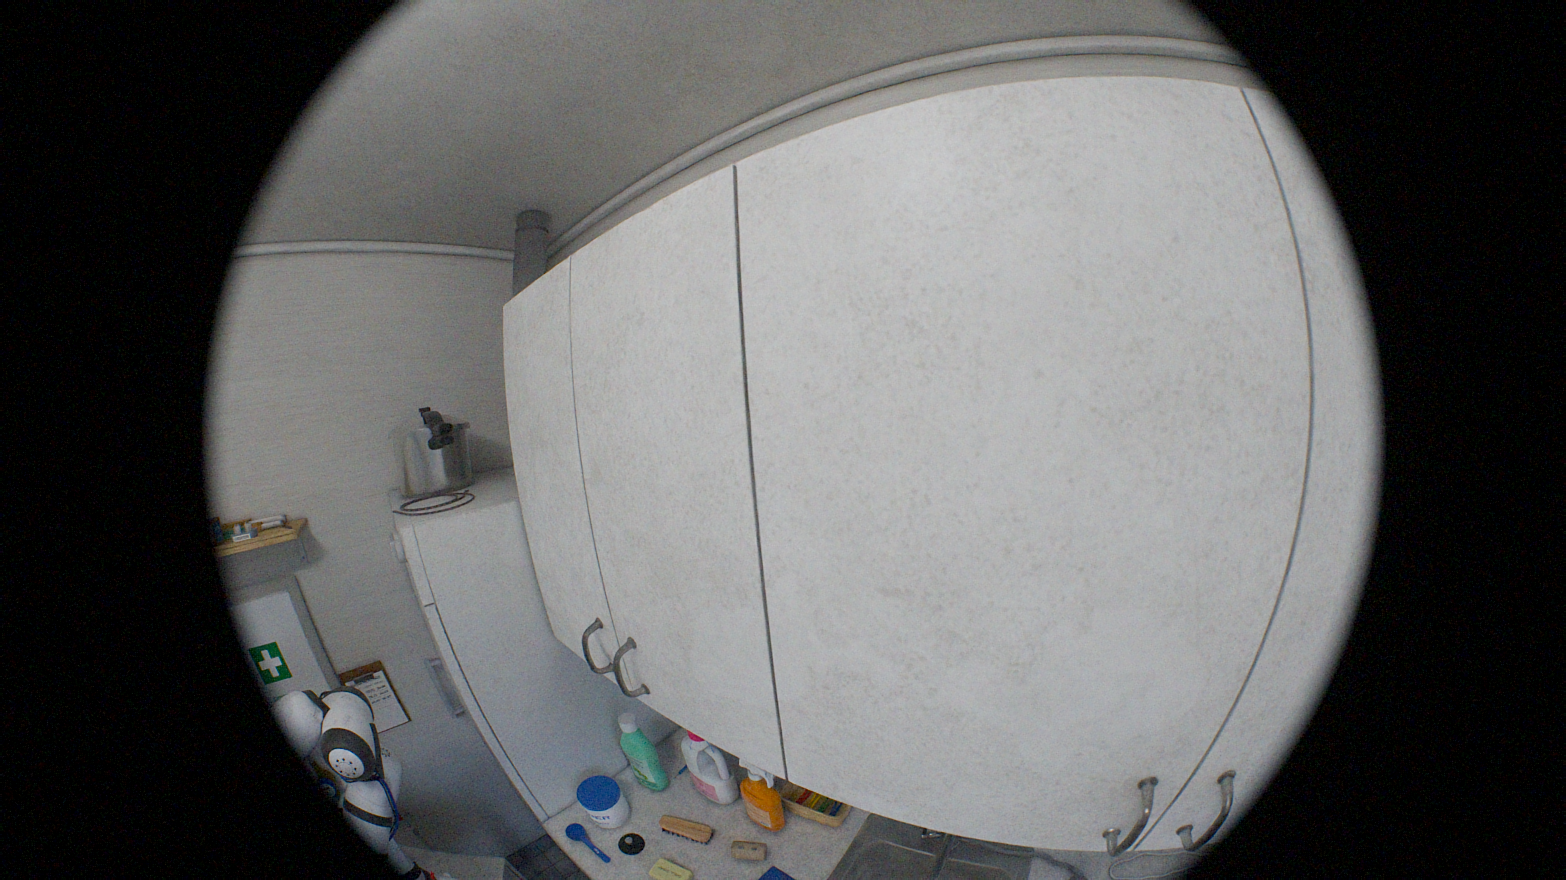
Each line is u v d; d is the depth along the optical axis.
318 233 0.485
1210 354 0.160
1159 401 0.185
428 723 0.762
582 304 0.479
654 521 0.447
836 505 0.318
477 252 0.991
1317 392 0.110
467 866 0.394
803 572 0.344
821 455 0.319
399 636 0.764
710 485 0.388
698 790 0.782
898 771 0.317
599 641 0.599
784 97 0.604
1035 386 0.229
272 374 0.460
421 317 0.877
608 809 0.621
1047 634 0.237
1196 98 0.116
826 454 0.316
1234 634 0.152
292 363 0.517
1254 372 0.142
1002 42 0.397
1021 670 0.248
